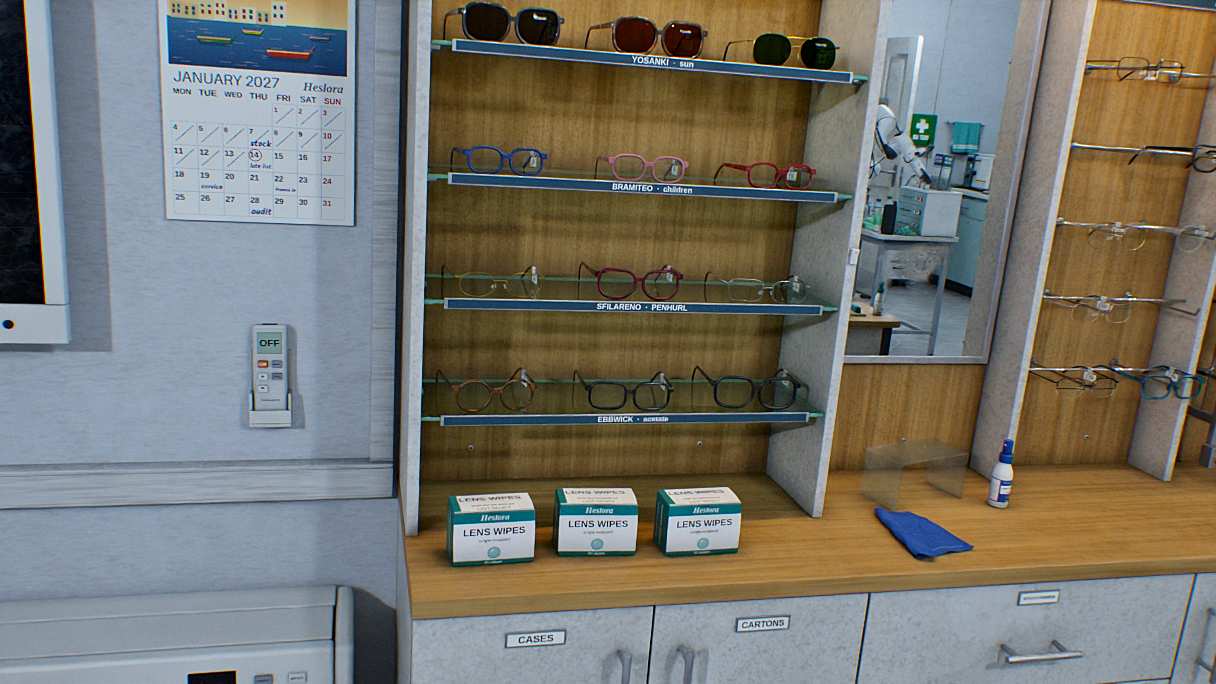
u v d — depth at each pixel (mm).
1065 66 1723
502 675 1396
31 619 1571
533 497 1681
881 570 1509
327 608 1670
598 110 1621
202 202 1541
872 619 1526
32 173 1418
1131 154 1885
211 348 1611
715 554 1521
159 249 1553
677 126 1659
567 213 1653
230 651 1525
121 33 1463
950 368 1913
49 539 1628
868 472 1914
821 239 1658
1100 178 1883
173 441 1635
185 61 1484
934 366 1903
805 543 1582
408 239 1489
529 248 1653
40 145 1406
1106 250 1928
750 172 1525
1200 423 2099
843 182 1585
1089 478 1971
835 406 1637
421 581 1373
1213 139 1875
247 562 1719
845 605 1507
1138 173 1900
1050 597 1597
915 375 1898
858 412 1889
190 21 1472
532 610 1369
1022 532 1687
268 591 1708
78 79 1465
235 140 1529
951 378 1920
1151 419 2015
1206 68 1876
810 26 1669
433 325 1648
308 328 1640
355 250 1625
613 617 1414
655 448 1806
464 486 1705
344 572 1767
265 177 1554
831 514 1703
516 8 1549
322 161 1568
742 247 1744
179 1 1462
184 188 1530
